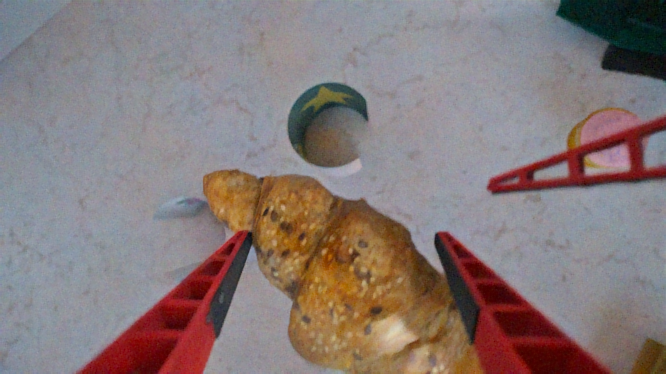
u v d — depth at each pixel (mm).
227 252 135
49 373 467
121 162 474
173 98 470
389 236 134
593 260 389
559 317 389
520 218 402
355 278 124
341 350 124
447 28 427
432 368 125
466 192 411
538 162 101
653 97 392
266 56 456
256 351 432
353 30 443
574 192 396
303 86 447
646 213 385
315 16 451
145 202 465
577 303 388
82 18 496
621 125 347
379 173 426
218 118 459
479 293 104
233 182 153
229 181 153
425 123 423
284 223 135
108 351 85
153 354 92
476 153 413
